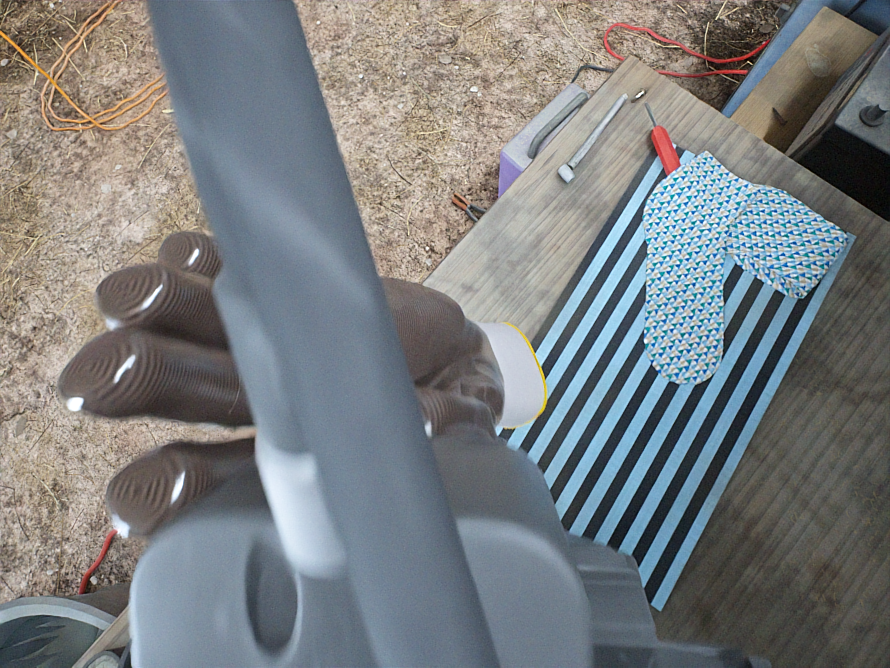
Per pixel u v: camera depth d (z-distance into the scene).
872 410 0.477
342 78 1.640
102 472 1.392
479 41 1.626
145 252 1.550
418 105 1.588
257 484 0.051
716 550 0.460
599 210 0.552
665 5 1.594
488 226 0.559
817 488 0.465
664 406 0.492
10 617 0.876
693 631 0.446
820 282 0.507
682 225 0.530
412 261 1.461
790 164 0.544
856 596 0.441
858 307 0.501
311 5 1.726
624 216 0.544
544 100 1.551
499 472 0.055
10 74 1.774
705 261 0.518
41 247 1.588
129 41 1.761
